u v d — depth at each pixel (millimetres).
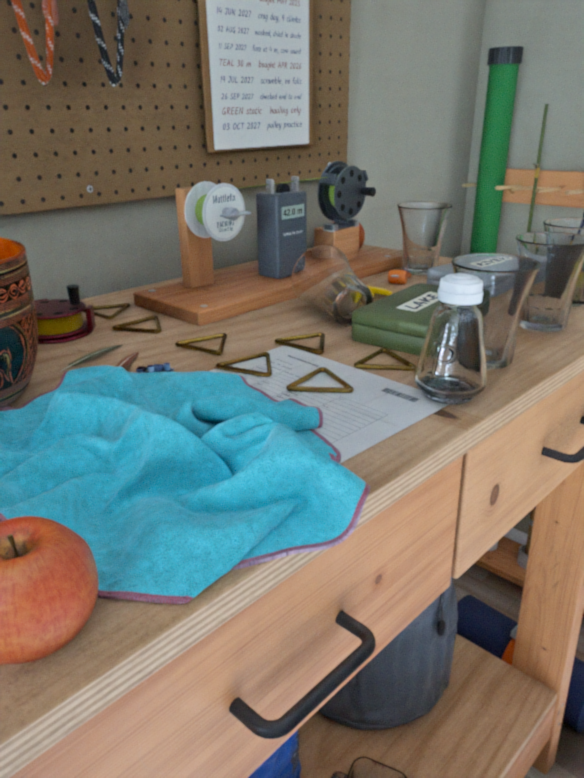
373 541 474
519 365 641
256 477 398
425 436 505
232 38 919
